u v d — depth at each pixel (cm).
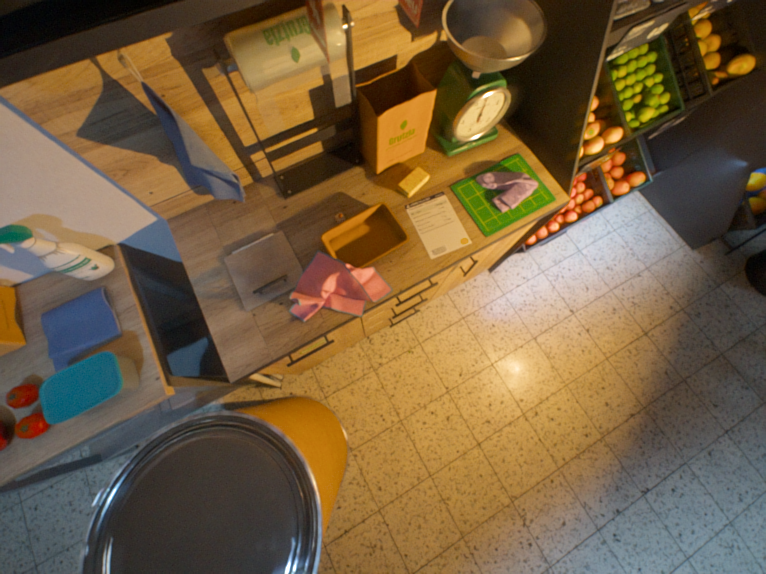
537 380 177.8
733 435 171.7
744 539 157.3
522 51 87.1
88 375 82.8
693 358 183.5
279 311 95.8
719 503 161.9
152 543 77.6
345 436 165.4
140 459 83.8
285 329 94.2
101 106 67.9
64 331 93.3
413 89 99.0
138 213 98.9
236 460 83.2
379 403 172.4
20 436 82.1
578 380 178.3
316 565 76.7
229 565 76.6
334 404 171.7
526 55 81.0
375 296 97.7
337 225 101.5
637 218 210.6
